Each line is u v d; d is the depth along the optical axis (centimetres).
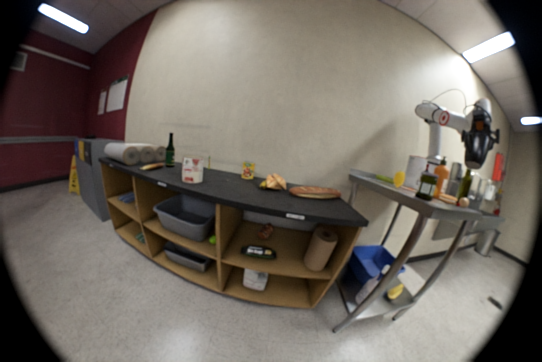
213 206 82.0
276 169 83.5
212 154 86.9
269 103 76.6
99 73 88.5
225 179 66.6
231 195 47.0
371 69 62.1
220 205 45.7
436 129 42.6
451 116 23.0
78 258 31.6
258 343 35.8
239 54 71.8
